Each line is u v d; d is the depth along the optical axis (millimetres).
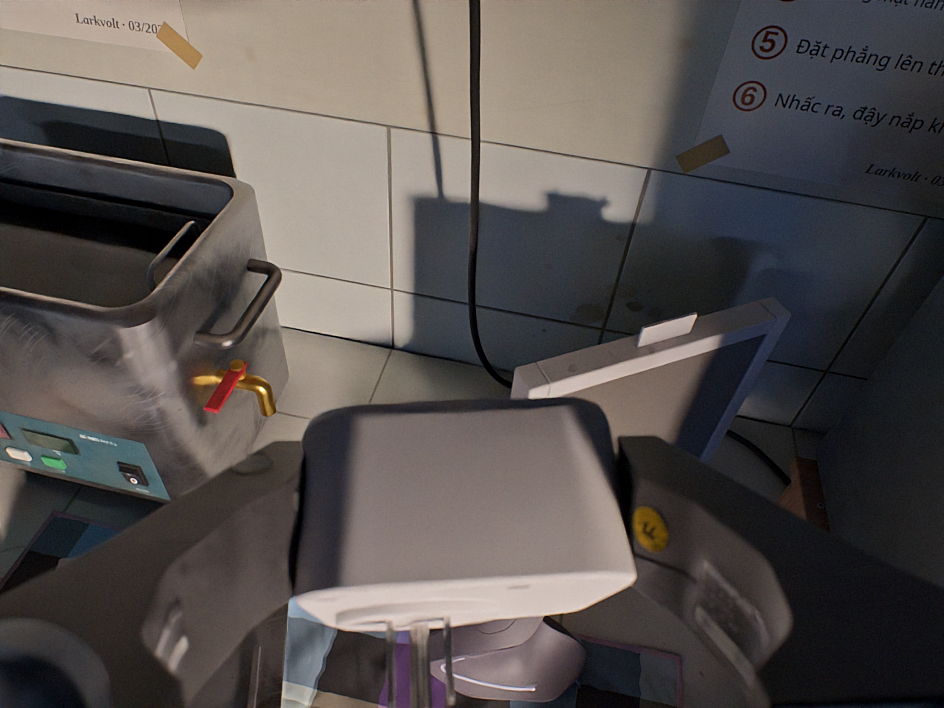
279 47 483
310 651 462
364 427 136
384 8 449
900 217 474
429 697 151
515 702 448
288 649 463
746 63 425
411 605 138
